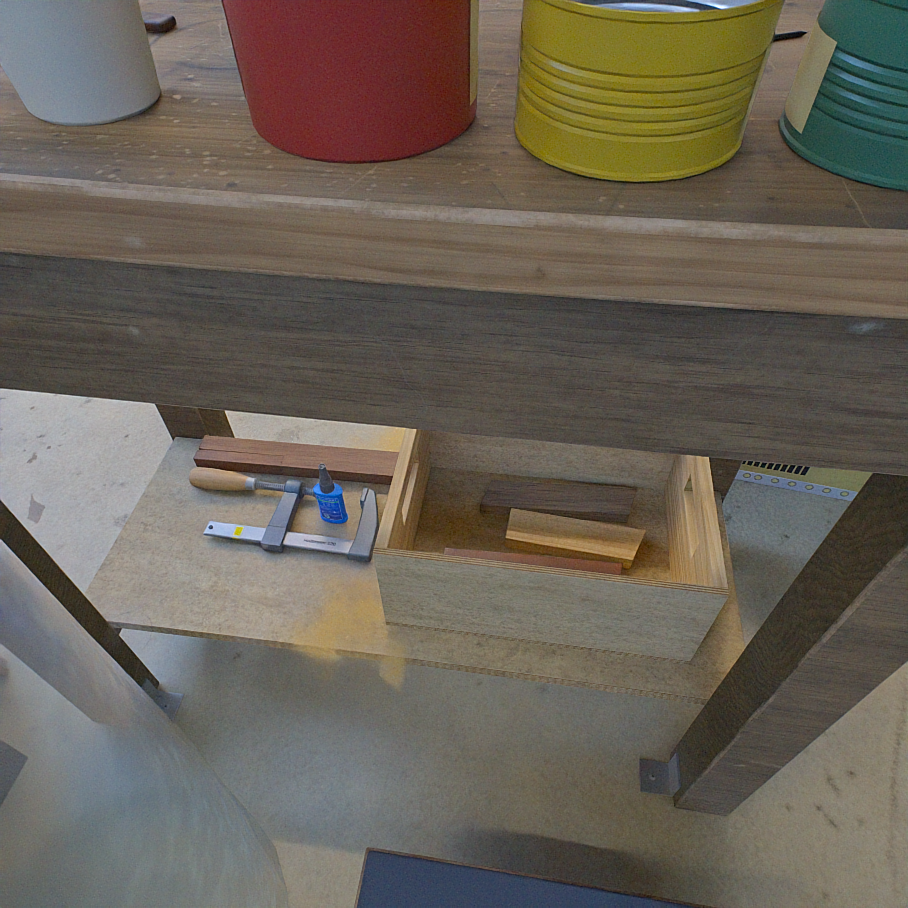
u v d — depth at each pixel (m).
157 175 0.264
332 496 0.863
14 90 0.318
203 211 0.260
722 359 0.328
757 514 1.136
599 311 0.317
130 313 0.361
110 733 0.909
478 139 0.284
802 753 0.882
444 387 0.369
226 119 0.298
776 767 0.687
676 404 0.354
